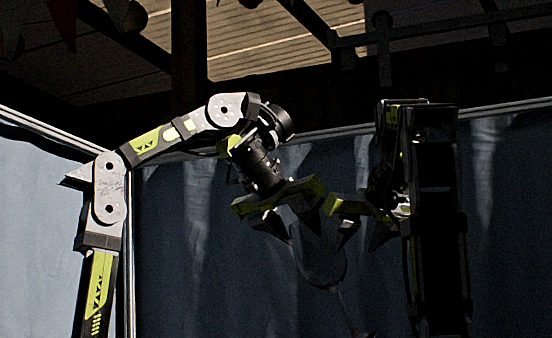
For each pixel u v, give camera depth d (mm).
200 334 2209
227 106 1560
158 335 2262
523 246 1987
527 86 2798
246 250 2210
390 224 1599
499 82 2832
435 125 1337
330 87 3025
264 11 4752
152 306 2278
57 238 2090
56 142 2128
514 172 2022
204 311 2219
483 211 2023
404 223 1252
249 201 1645
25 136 2018
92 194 1500
